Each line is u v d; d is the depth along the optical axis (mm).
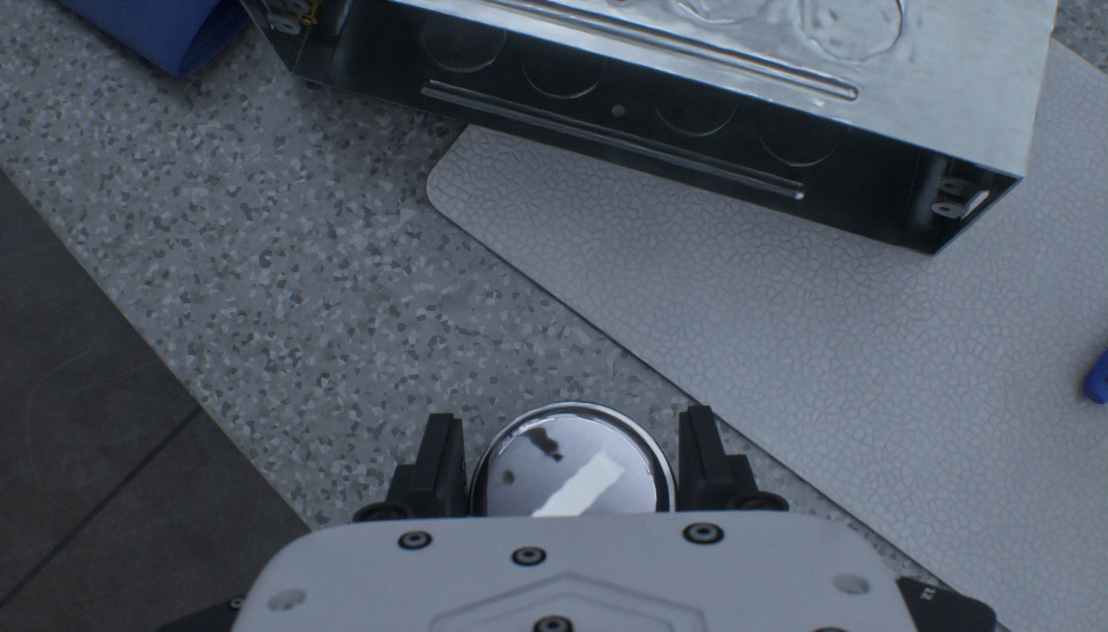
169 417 1218
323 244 316
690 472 218
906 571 291
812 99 241
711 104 316
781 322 304
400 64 323
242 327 311
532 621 143
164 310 313
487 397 305
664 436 301
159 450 1210
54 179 323
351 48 325
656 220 311
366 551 160
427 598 147
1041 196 310
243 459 1205
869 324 303
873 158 312
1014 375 299
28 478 1207
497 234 312
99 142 325
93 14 320
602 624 142
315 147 323
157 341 311
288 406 306
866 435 297
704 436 223
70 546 1189
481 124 318
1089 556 287
